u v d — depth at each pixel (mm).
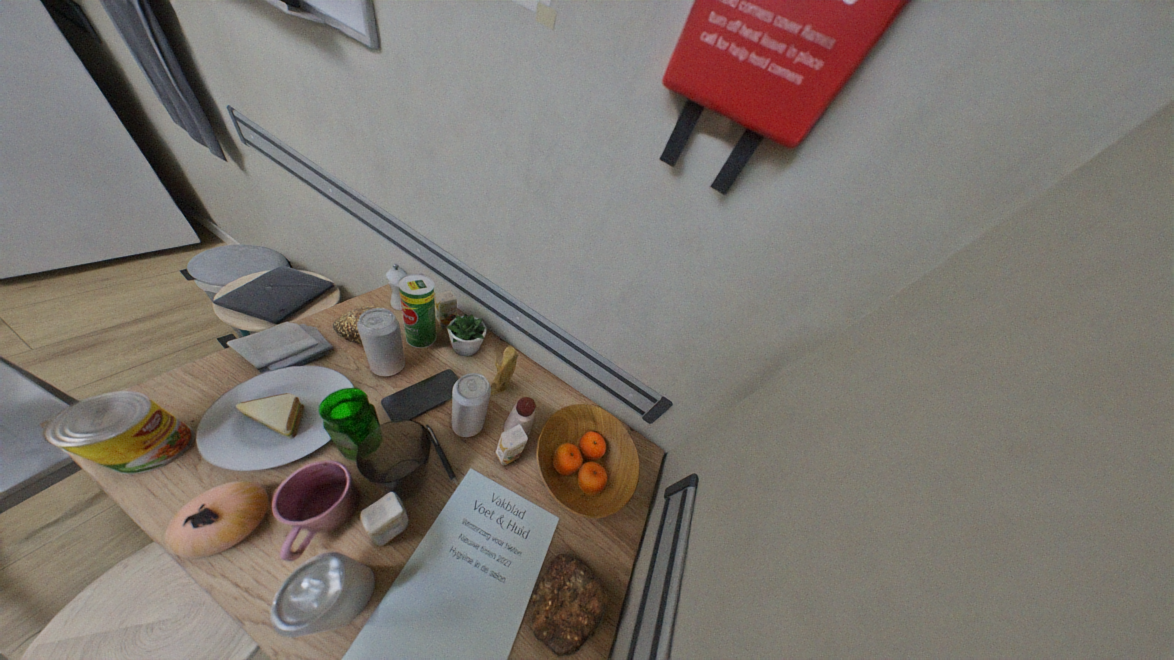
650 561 485
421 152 603
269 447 461
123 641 460
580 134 440
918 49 266
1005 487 184
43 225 1069
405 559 434
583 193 486
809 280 400
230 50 718
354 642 364
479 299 750
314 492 442
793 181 354
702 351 537
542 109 447
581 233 527
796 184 354
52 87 950
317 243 1049
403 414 565
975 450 208
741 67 297
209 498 369
